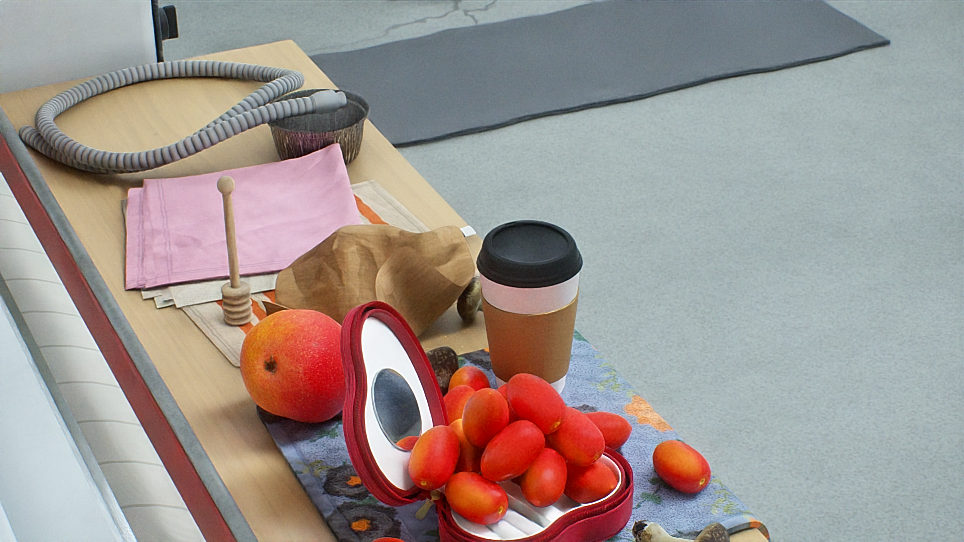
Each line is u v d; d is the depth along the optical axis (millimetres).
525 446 1199
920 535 2807
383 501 1197
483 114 3978
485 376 1350
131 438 1309
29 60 1814
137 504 1237
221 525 1098
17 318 1330
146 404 1217
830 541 2799
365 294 1440
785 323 3294
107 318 1283
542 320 1315
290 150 1657
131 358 1235
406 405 1246
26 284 1471
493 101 4029
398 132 3916
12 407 1202
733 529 1237
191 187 1618
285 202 1602
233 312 1456
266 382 1306
